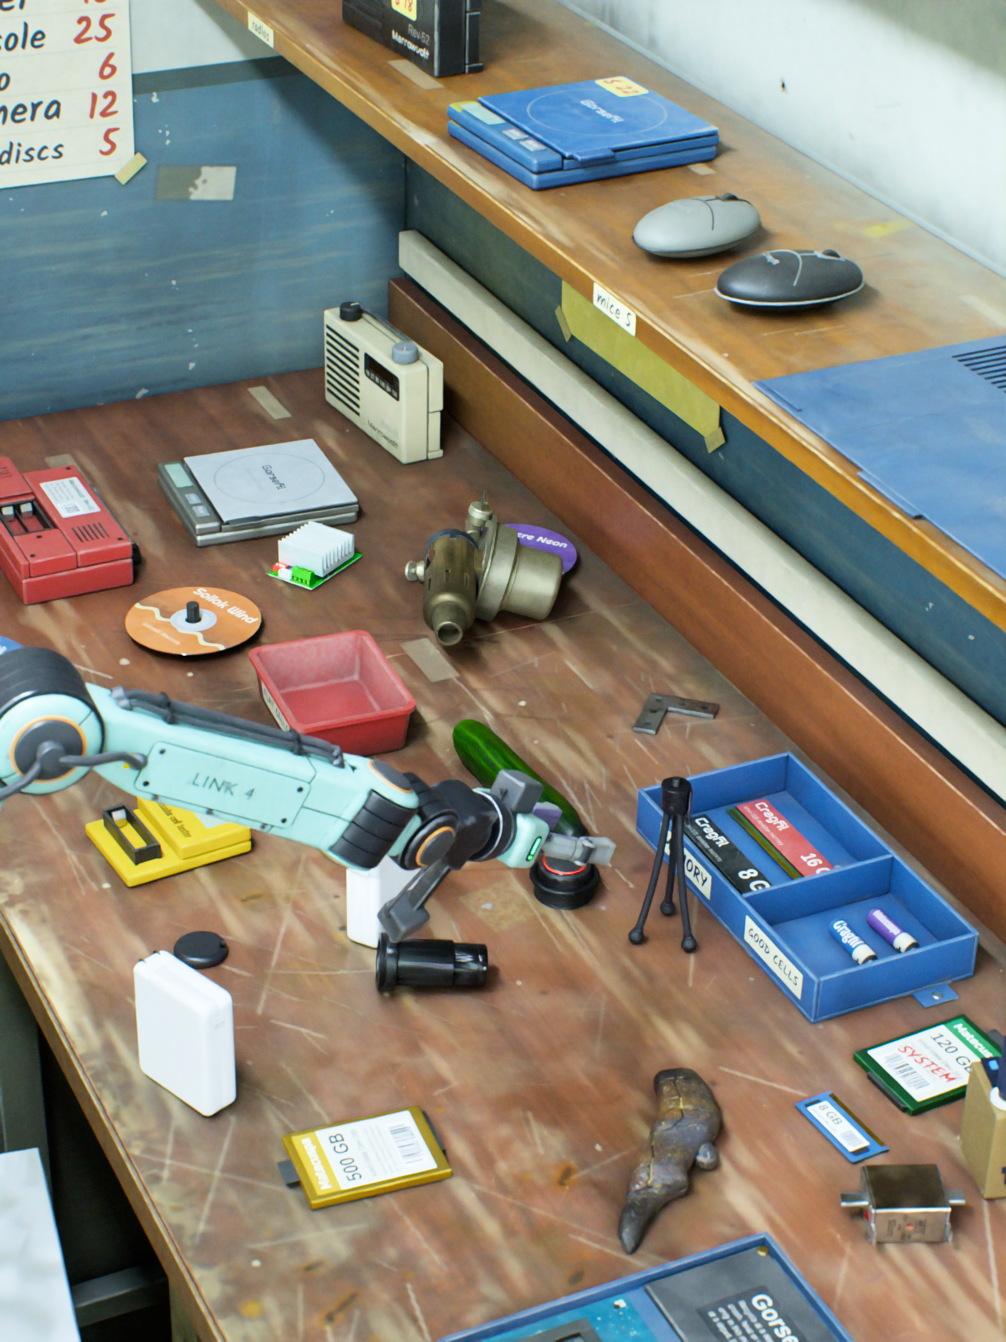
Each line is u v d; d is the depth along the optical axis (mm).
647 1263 1669
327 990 1902
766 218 1906
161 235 2683
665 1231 1694
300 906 1989
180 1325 2441
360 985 1908
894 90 1907
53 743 1411
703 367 1683
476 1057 1841
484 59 2206
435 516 2542
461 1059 1838
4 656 1441
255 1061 1831
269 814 1512
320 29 2267
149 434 2682
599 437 2423
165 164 2647
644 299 1771
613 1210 1710
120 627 2344
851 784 2129
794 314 1755
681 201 1835
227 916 1976
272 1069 1824
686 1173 1730
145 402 2748
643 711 2234
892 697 2042
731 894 1954
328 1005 1887
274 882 2015
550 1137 1770
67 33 2533
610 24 2281
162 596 2367
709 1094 1777
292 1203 1709
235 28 2609
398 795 1541
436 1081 1817
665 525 2345
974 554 1461
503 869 2037
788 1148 1766
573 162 1942
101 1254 2506
